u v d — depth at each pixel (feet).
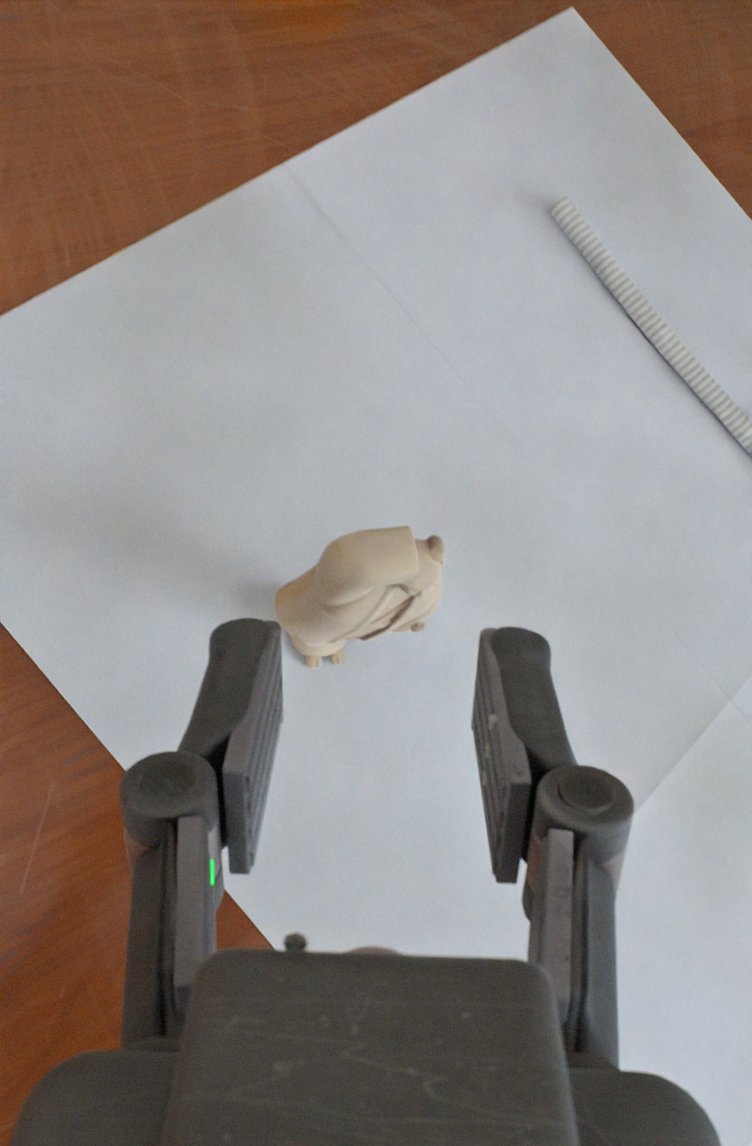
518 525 0.982
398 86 1.094
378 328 0.992
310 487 0.916
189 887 0.463
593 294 1.103
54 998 0.727
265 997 0.281
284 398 0.933
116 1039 0.734
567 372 1.058
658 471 1.062
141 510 0.855
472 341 1.027
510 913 0.864
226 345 0.928
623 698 0.966
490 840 0.578
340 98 1.061
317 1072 0.262
